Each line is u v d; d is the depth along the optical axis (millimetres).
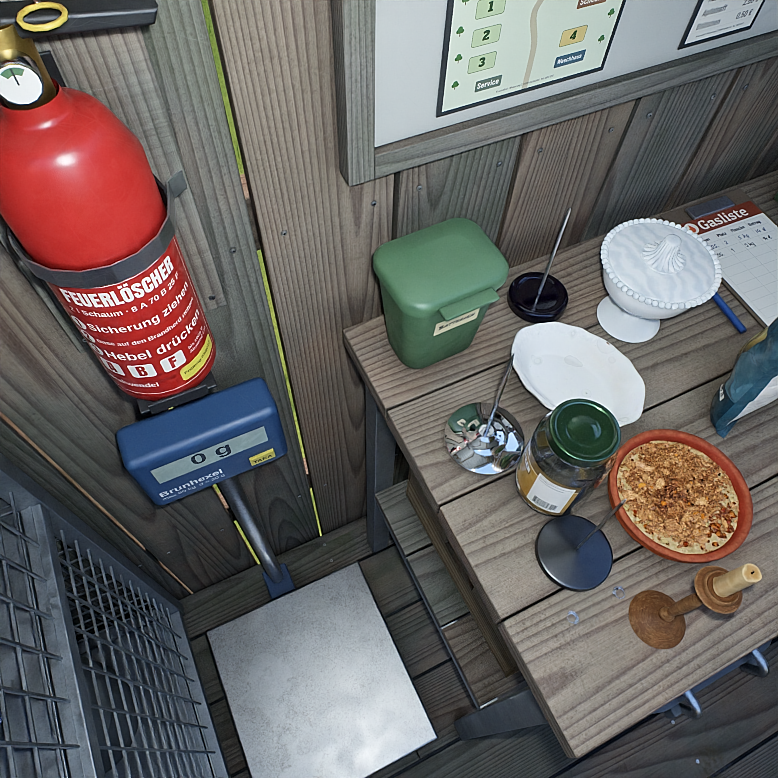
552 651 633
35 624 699
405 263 686
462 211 807
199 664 1423
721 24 714
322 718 1303
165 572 1329
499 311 860
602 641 639
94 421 813
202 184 599
